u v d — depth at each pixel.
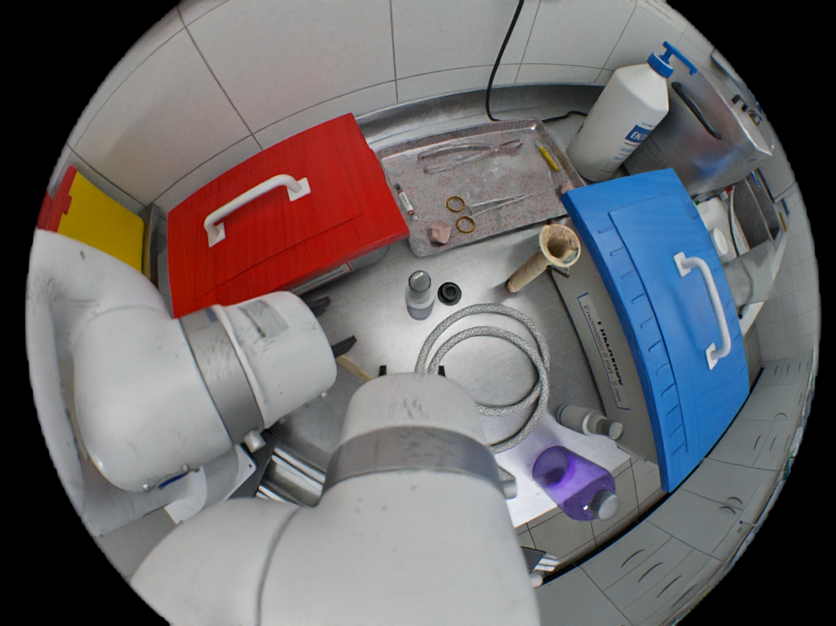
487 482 0.089
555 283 0.351
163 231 0.325
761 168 0.427
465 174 0.373
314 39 0.187
